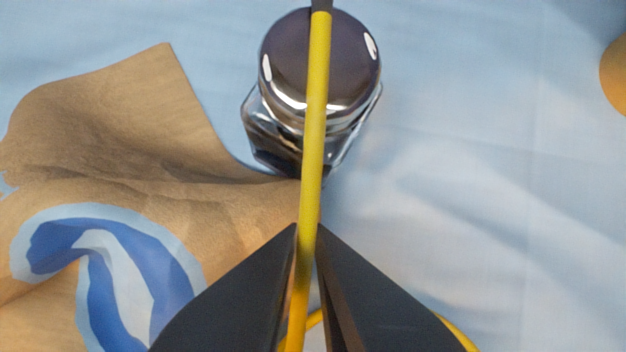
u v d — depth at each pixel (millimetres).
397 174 220
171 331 72
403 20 236
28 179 133
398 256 213
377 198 217
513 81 236
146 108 206
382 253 212
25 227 131
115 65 213
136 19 222
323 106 110
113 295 185
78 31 218
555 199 226
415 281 211
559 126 234
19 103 185
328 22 112
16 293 160
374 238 213
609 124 237
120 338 180
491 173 225
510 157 228
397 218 216
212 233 143
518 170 227
